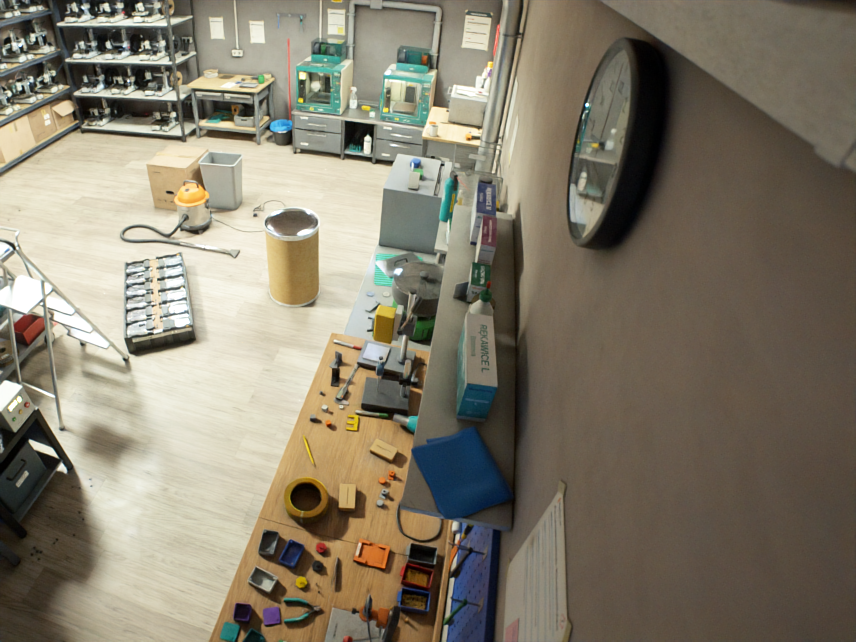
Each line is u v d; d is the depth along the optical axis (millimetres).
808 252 271
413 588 1536
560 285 918
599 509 520
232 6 5821
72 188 5399
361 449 1953
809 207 275
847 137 211
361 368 2285
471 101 4585
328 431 2013
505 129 2663
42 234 4651
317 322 3833
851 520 215
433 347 1252
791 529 246
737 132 367
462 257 1560
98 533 2461
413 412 2103
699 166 427
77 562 2328
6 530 2416
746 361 314
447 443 1028
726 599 282
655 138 522
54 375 2800
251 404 3208
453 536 1631
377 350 2326
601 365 618
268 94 6477
